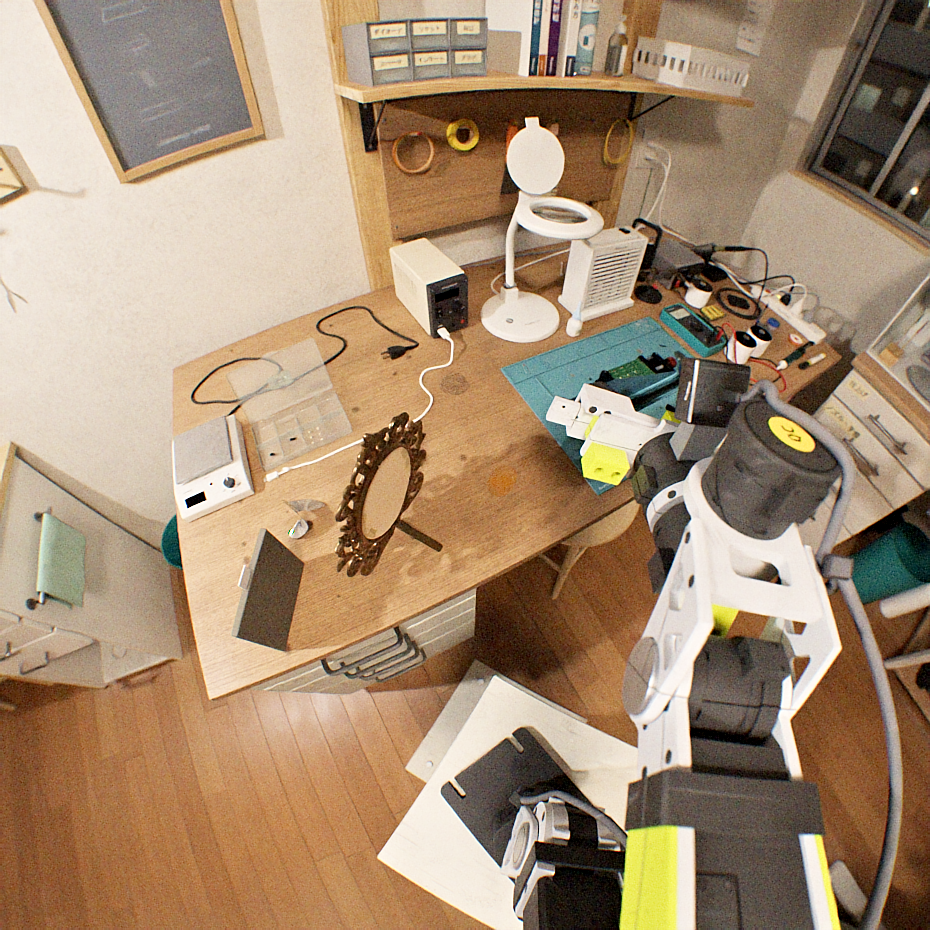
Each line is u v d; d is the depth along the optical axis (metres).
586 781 0.382
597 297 0.814
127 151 0.458
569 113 0.738
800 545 0.175
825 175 1.113
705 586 0.154
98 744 0.858
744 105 0.696
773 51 0.792
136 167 0.483
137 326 0.694
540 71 0.521
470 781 0.379
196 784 0.842
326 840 0.795
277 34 0.446
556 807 0.262
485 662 1.105
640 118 0.861
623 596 1.212
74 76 0.333
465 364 0.759
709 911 0.078
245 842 0.767
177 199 0.568
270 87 0.508
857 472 0.947
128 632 0.865
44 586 0.601
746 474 0.168
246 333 0.858
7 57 0.273
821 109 0.944
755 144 1.086
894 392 0.778
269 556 0.435
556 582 1.135
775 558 0.173
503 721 0.427
